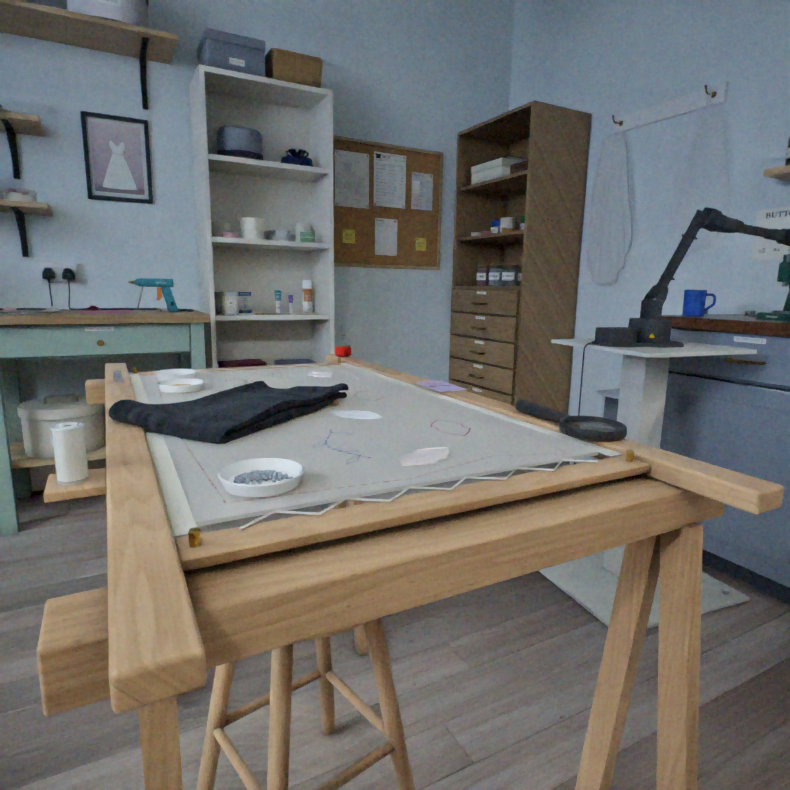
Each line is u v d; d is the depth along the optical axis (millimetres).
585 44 2911
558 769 1131
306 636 389
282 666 799
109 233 2560
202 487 513
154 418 688
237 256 2821
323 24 2852
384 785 1087
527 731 1227
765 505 515
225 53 2402
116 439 643
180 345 2315
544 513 510
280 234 2784
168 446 641
